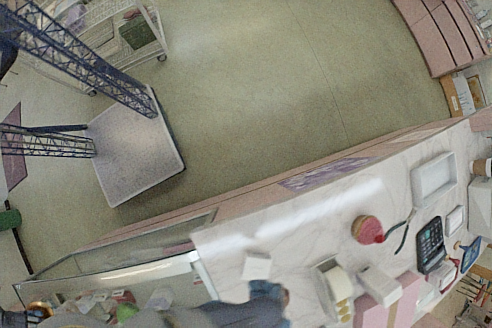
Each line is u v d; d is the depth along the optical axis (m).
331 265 0.353
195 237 0.340
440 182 0.374
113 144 1.017
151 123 1.030
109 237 0.816
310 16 1.244
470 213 0.386
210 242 0.342
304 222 0.353
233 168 1.256
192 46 1.197
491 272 0.901
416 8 1.054
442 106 1.378
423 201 0.337
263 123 1.257
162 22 1.166
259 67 1.238
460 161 0.386
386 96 1.317
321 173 0.685
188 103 1.217
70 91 1.130
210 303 0.147
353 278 0.368
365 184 0.359
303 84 1.264
